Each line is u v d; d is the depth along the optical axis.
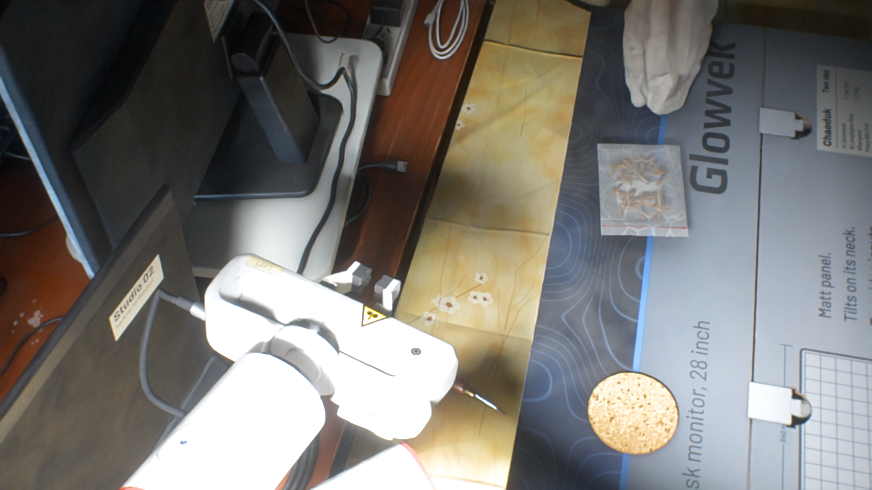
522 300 1.355
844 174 1.295
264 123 1.262
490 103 1.554
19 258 1.392
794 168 1.301
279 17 1.647
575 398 1.121
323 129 1.346
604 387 1.121
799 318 1.175
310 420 0.756
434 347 0.811
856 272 1.210
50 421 0.804
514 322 1.336
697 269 1.216
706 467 1.074
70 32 0.894
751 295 1.194
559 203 1.274
